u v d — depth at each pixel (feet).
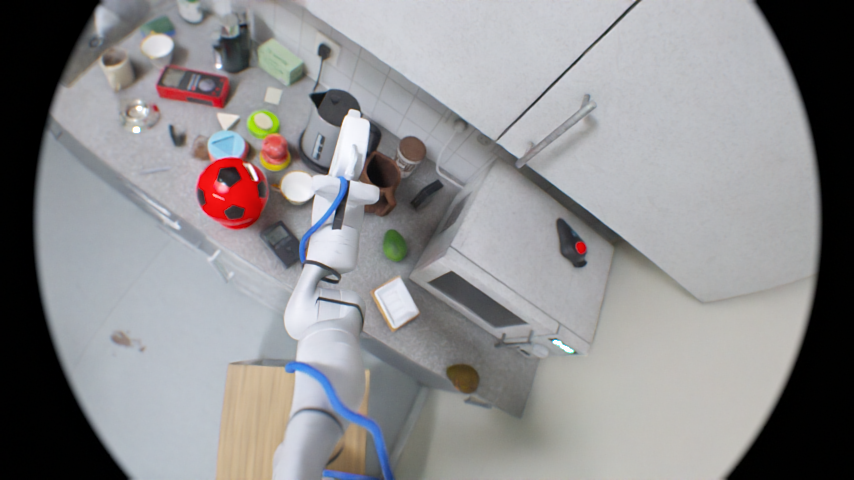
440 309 3.340
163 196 2.721
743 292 2.000
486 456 3.453
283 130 3.359
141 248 4.939
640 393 2.399
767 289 1.944
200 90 3.012
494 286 2.635
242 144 2.938
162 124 2.908
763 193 1.446
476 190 3.019
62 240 4.448
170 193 2.752
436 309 3.324
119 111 2.781
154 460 4.033
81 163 4.472
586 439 2.562
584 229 3.234
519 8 1.356
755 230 1.620
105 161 2.606
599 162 1.786
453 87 1.823
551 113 1.687
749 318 1.965
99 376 4.110
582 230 3.219
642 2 1.131
